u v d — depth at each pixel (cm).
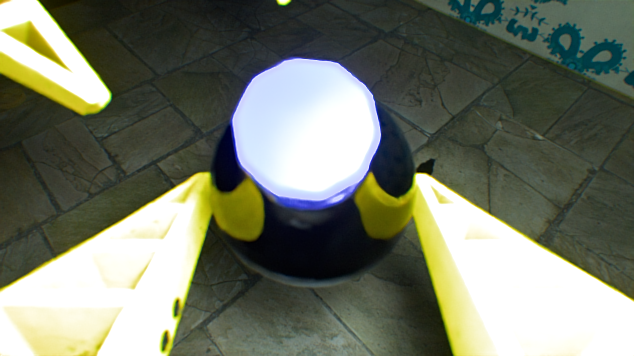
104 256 8.1
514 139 56.9
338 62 69.0
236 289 41.7
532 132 57.9
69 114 59.3
